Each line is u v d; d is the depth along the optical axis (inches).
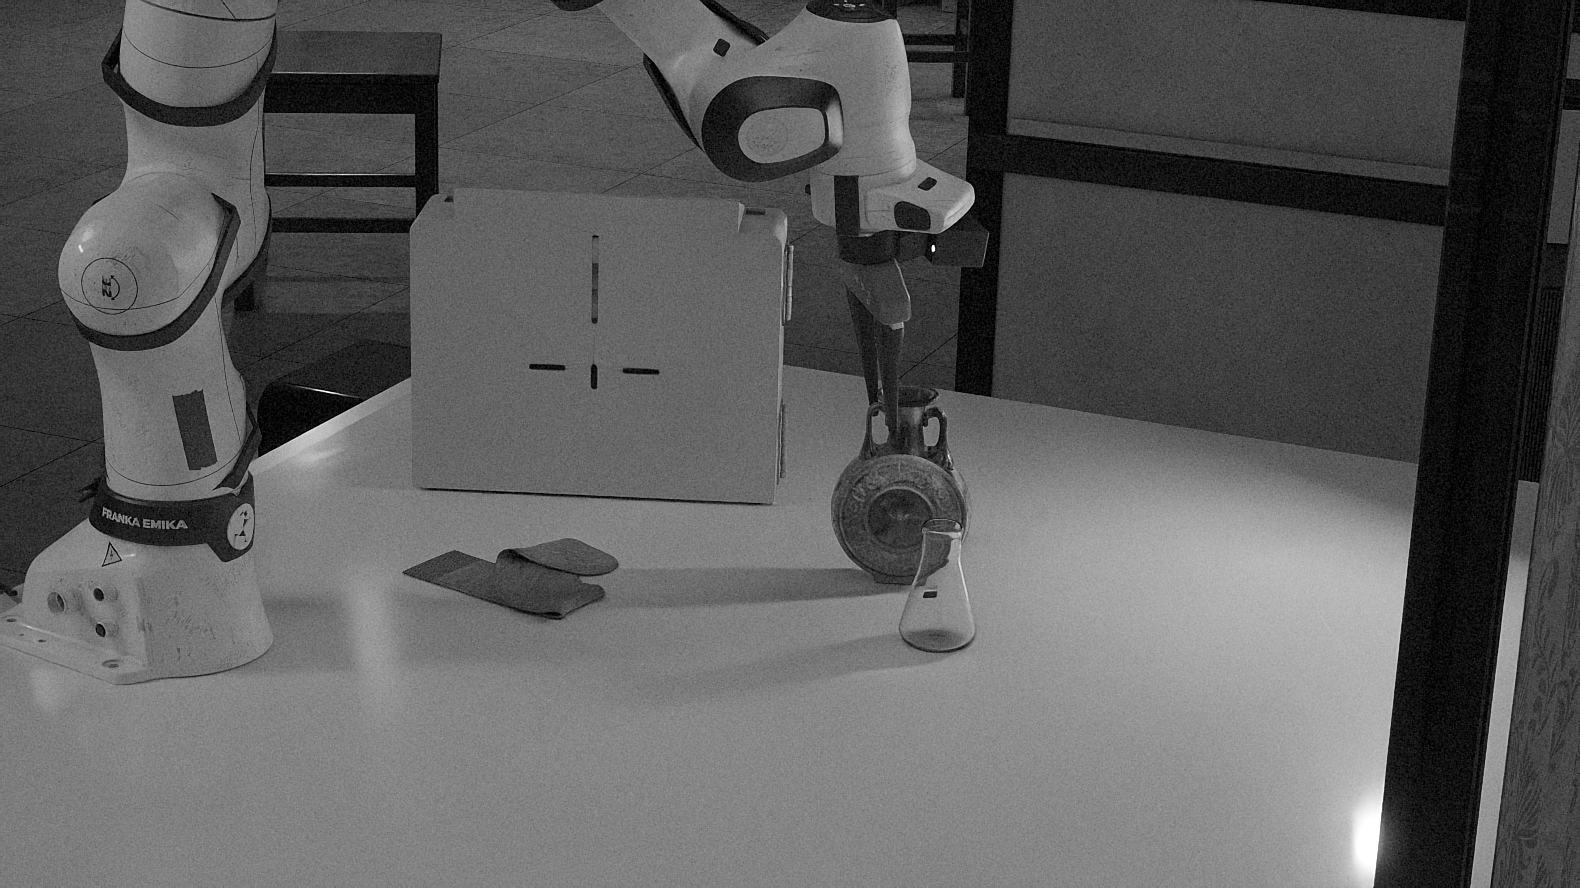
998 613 98.22
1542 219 51.45
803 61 91.48
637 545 103.17
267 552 101.45
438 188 263.36
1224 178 184.90
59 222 274.18
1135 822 83.65
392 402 117.35
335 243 270.17
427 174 246.62
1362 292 184.08
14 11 369.34
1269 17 181.31
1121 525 106.58
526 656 93.57
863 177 93.19
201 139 87.72
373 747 86.81
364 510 105.64
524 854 80.62
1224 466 113.09
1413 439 185.57
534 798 83.92
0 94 324.48
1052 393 194.16
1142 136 186.00
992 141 190.15
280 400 192.23
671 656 93.93
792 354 241.97
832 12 91.61
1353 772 87.26
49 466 210.84
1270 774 86.95
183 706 89.15
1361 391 185.97
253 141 88.49
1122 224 188.88
